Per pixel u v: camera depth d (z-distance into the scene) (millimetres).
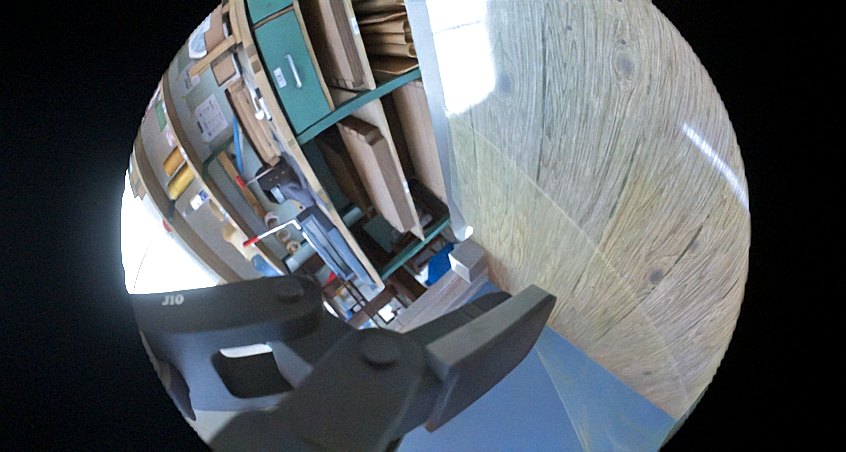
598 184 162
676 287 140
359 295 1759
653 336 186
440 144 287
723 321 88
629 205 149
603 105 121
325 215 1284
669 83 73
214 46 389
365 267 1388
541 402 297
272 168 1203
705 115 61
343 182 1595
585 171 165
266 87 614
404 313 371
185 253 950
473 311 56
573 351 331
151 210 802
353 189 1495
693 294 124
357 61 814
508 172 231
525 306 53
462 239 409
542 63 133
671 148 98
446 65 193
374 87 911
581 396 286
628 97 103
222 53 437
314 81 734
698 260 111
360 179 1536
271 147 1109
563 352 334
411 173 1793
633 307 196
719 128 54
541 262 280
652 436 181
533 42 125
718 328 95
